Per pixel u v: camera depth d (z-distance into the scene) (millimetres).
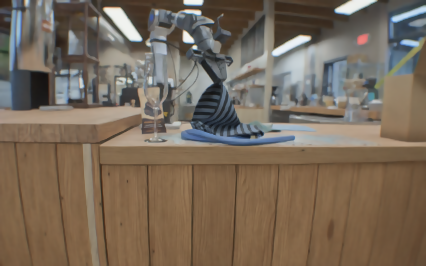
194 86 10712
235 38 7296
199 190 572
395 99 732
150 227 570
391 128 750
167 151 548
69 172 534
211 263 599
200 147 555
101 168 553
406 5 3588
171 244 581
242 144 568
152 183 558
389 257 664
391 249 661
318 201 609
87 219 552
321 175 601
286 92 11197
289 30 6222
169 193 565
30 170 524
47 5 1090
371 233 643
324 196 609
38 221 540
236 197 584
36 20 1053
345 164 605
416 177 638
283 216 604
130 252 573
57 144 524
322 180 603
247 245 603
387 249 659
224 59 679
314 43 6566
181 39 7717
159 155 547
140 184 555
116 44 6445
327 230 624
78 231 553
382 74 4208
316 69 6582
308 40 6995
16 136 507
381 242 652
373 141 692
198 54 652
